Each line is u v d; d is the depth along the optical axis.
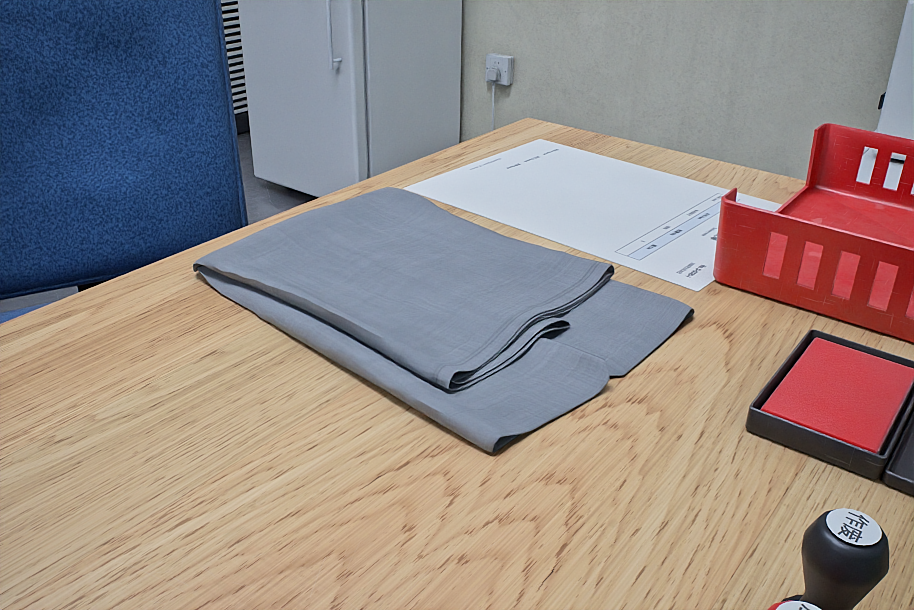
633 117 2.436
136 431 0.446
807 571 0.302
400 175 0.801
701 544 0.380
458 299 0.557
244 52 2.570
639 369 0.509
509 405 0.465
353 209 0.683
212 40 1.115
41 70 1.029
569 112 2.561
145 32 1.066
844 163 0.759
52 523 0.384
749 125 2.234
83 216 1.112
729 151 2.296
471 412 0.449
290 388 0.485
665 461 0.432
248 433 0.447
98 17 1.034
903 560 0.372
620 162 0.845
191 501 0.399
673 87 2.326
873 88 2.010
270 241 0.623
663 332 0.542
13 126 1.036
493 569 0.365
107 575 0.357
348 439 0.444
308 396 0.478
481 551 0.375
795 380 0.475
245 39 2.545
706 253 0.657
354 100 2.367
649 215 0.723
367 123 2.452
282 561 0.367
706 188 0.784
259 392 0.481
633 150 0.882
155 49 1.081
